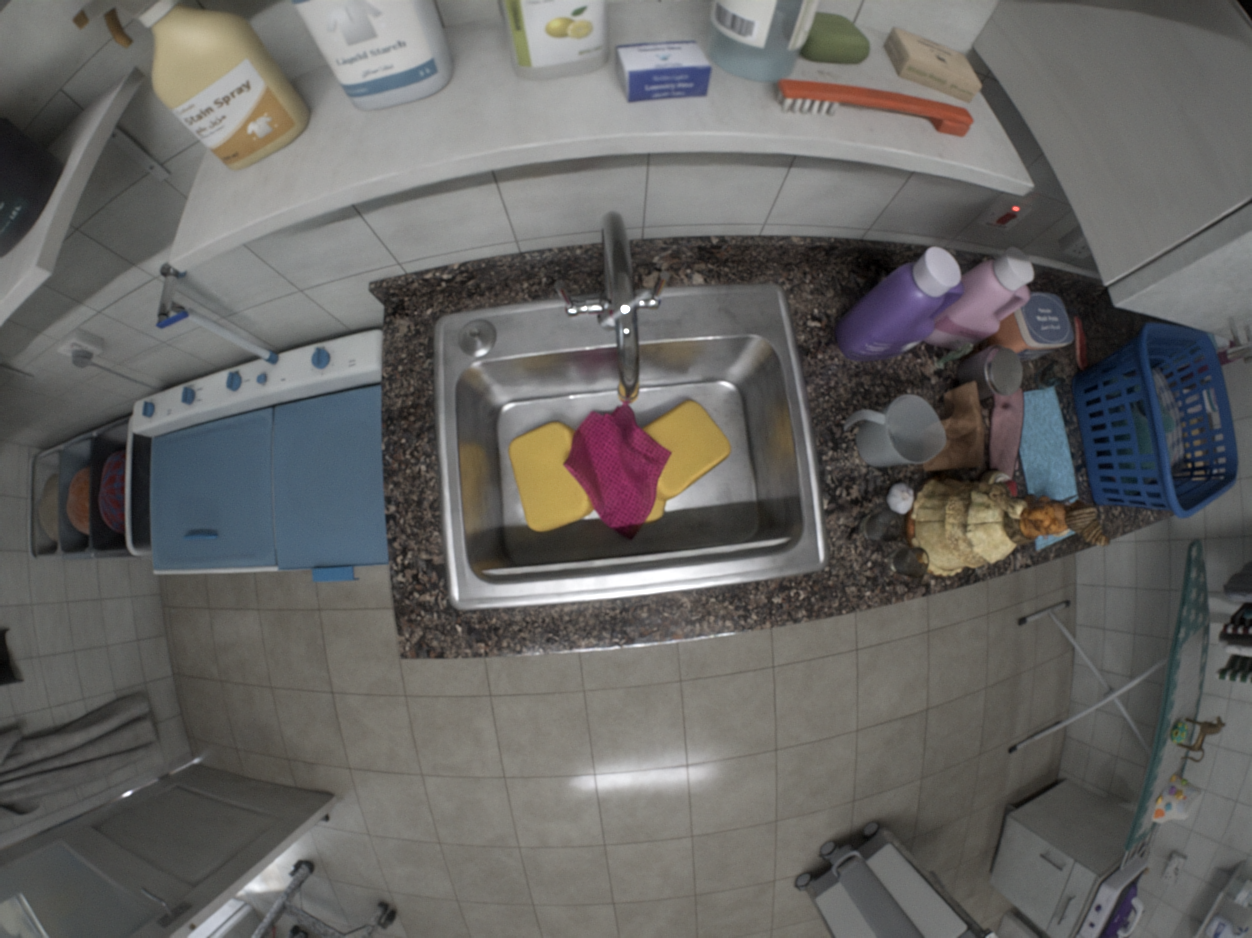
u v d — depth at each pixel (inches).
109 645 49.74
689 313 31.81
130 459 35.71
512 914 59.93
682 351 33.62
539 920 59.79
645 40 11.67
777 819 61.37
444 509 30.71
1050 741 60.73
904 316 23.85
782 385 31.62
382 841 61.36
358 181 11.23
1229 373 26.12
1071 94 7.74
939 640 63.60
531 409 40.24
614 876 60.75
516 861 61.13
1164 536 42.10
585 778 62.59
